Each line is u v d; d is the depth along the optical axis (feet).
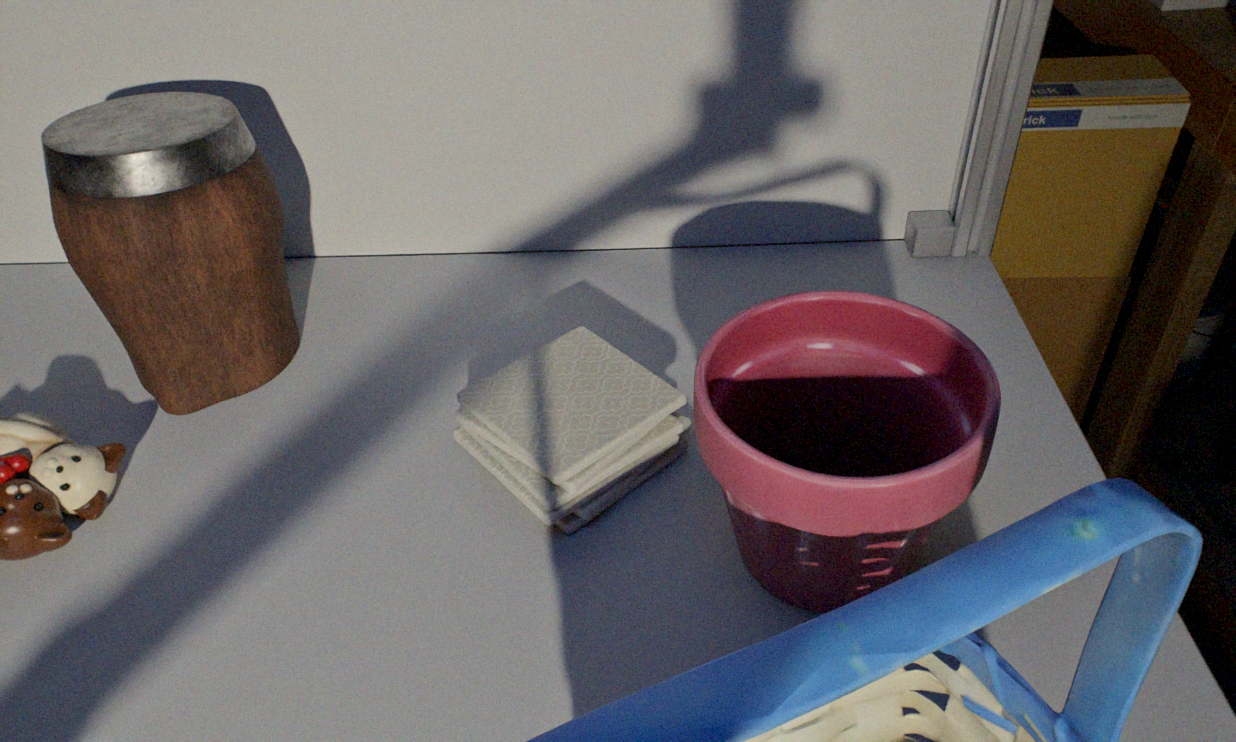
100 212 1.851
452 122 2.354
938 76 2.269
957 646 1.167
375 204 2.503
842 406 1.764
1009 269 4.448
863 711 1.241
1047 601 1.653
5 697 1.604
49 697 1.599
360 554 1.795
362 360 2.248
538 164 2.422
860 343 1.710
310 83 2.299
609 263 2.525
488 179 2.451
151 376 2.093
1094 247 4.352
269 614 1.701
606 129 2.359
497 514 1.854
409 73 2.278
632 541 1.787
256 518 1.878
